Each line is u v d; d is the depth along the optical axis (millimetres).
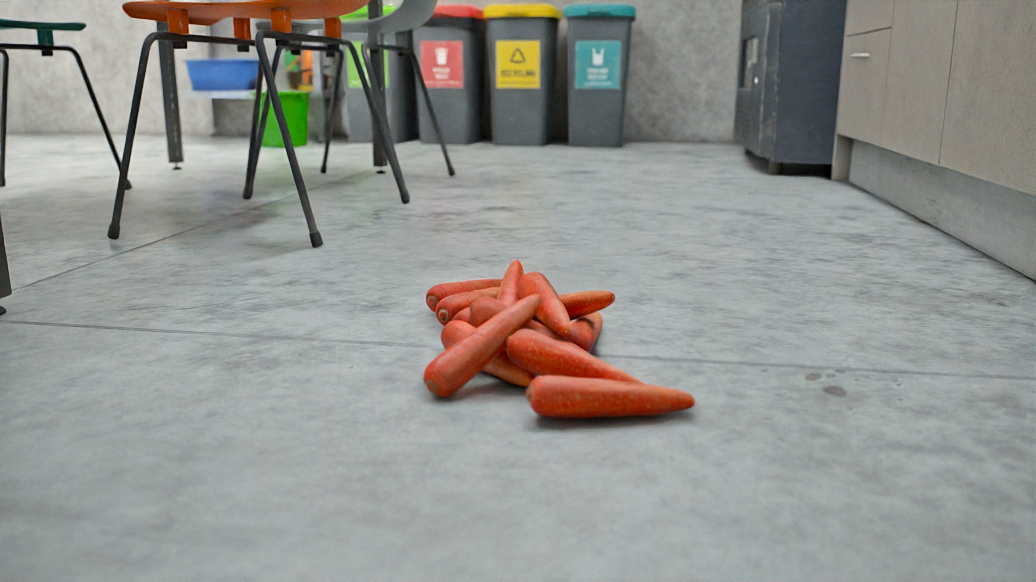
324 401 806
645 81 3989
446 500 619
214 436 725
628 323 1066
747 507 610
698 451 702
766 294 1212
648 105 4015
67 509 598
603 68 3587
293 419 763
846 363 919
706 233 1683
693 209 1987
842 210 1991
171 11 1596
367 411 782
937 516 595
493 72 3669
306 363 912
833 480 650
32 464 667
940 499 619
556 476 657
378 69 2590
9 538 559
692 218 1861
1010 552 548
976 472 662
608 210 1964
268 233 1662
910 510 604
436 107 3752
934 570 529
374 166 2674
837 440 723
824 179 2605
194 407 788
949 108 1569
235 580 517
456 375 804
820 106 2599
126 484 637
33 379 856
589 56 3580
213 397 813
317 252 1484
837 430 743
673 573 528
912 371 894
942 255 1489
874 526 582
